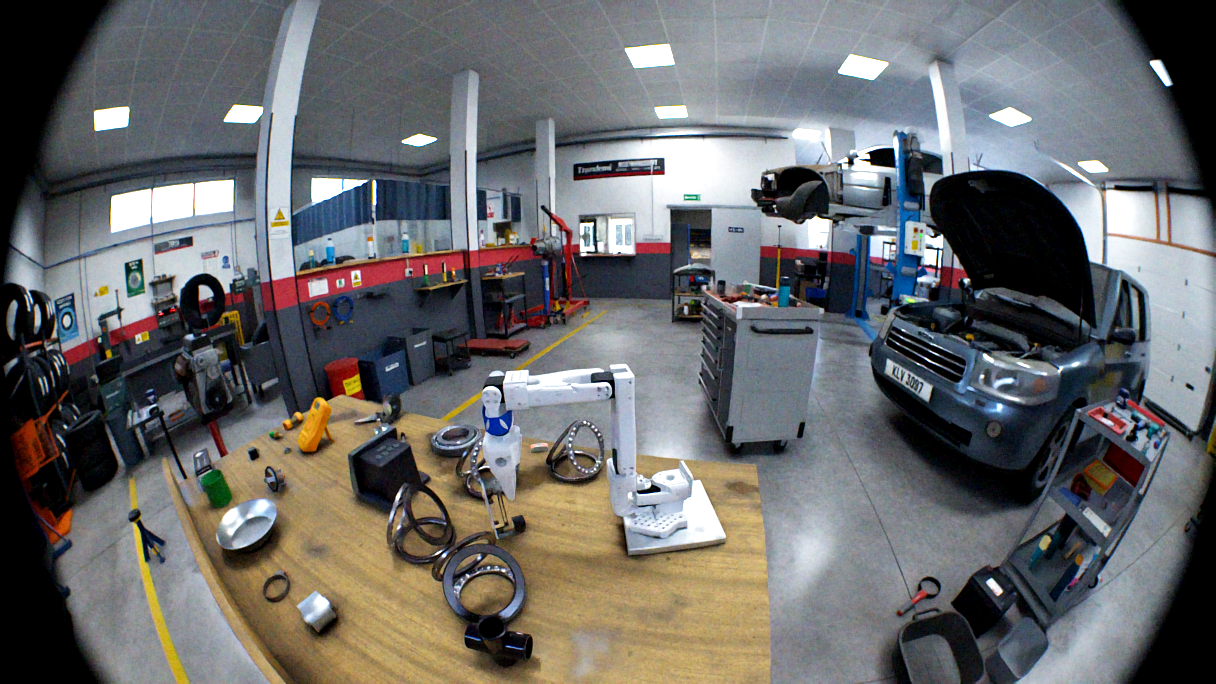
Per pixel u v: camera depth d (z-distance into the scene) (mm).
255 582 276
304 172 5281
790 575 1203
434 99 4486
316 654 221
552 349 4493
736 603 366
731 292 2632
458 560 349
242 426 2149
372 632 285
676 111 5967
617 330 5382
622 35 3273
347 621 288
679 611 365
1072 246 765
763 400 1960
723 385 2157
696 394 3085
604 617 361
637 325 5676
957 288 2890
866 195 3834
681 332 5201
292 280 2098
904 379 1792
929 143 4745
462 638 312
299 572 333
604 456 688
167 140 1570
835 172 4035
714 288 2713
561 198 8108
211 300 3571
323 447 682
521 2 2435
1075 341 934
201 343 964
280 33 1279
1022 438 957
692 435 2420
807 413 2612
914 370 1713
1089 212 2175
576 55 3761
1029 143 2525
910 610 838
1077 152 1595
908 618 807
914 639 703
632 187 7608
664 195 7477
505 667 283
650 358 4075
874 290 9496
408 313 3615
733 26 2869
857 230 5555
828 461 1962
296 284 2141
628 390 434
